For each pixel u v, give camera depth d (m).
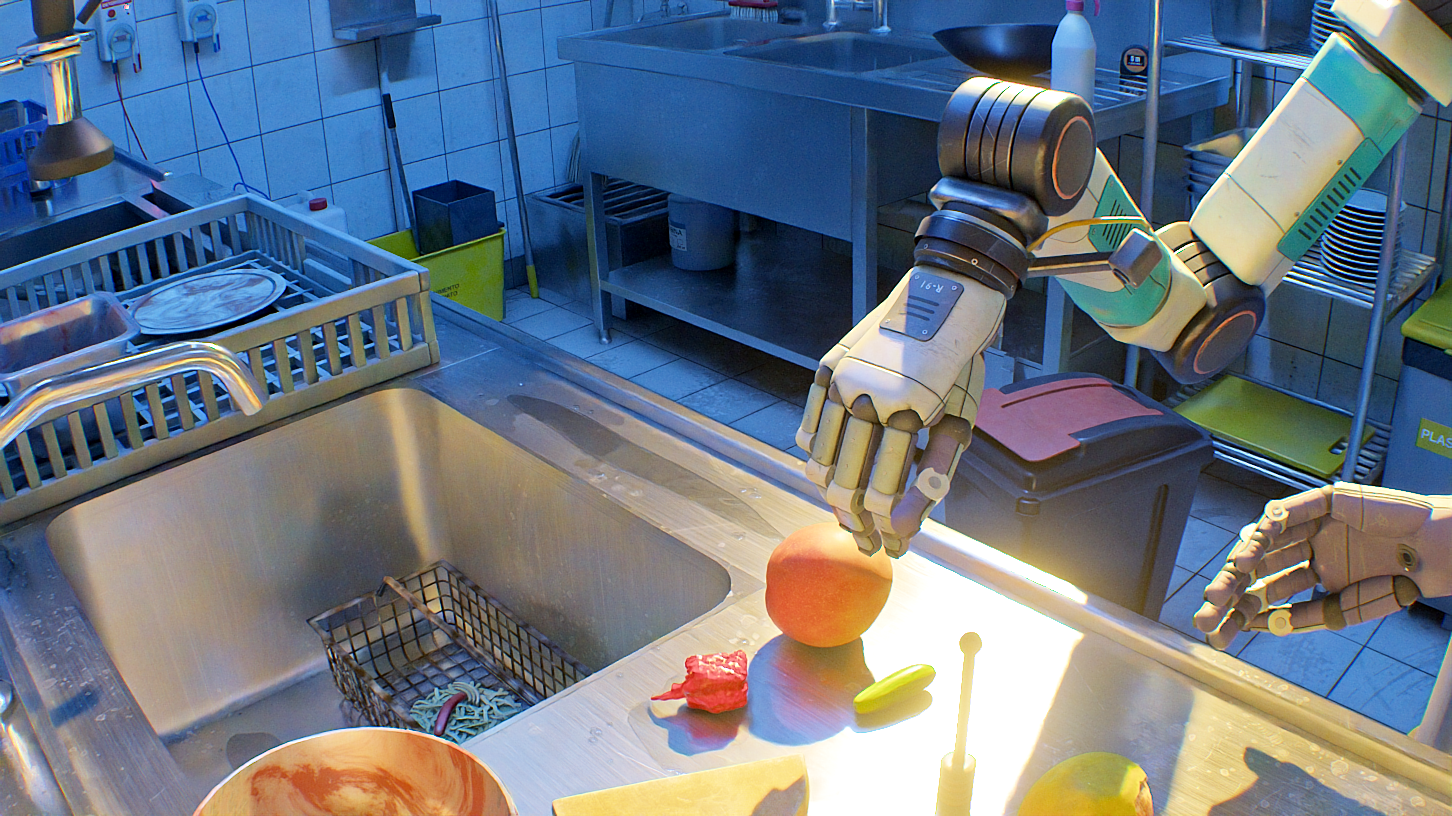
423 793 0.621
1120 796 0.542
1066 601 0.780
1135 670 0.726
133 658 1.056
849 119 2.521
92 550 0.999
